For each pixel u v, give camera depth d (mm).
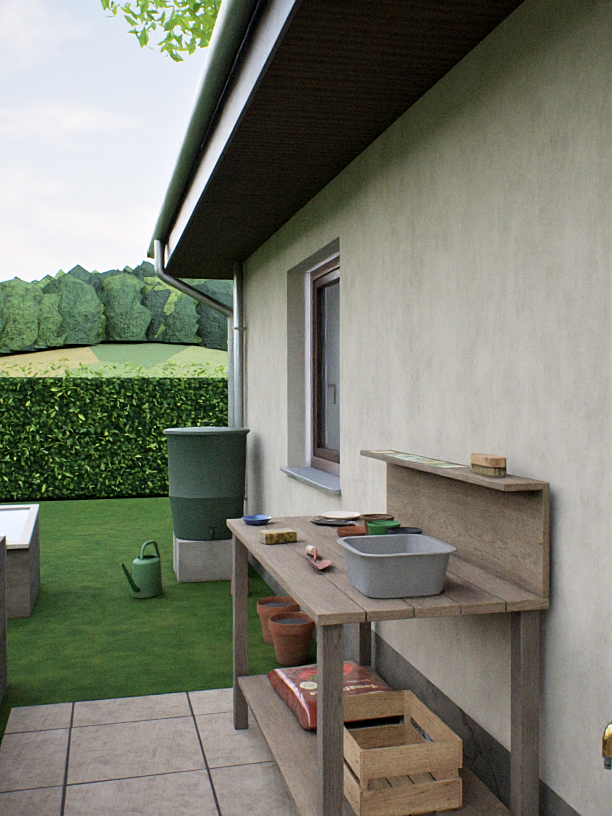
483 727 2515
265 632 4477
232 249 6157
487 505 2391
